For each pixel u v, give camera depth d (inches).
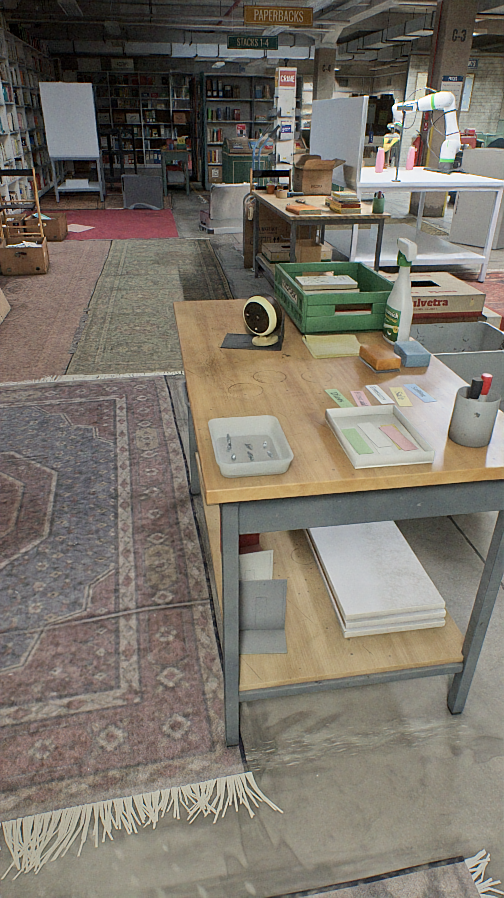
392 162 606.69
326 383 54.36
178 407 118.31
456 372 87.07
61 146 370.86
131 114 616.38
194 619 68.44
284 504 41.93
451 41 304.84
